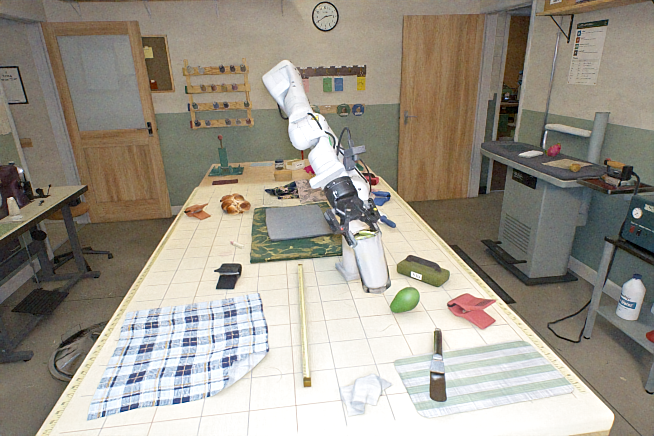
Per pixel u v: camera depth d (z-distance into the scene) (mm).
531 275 3050
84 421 867
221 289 1370
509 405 874
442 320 1168
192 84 4299
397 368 987
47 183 4475
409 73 4391
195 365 1019
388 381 948
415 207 4740
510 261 3043
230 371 966
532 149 3252
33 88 4133
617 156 2730
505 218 3332
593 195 2964
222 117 4453
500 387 920
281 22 4194
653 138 2459
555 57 3236
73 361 1635
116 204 4499
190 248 1693
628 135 2633
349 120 4631
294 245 1653
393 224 1791
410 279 1395
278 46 4270
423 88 4463
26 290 3183
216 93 4359
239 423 850
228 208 2055
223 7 4083
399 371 977
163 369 1010
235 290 1361
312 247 1630
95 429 847
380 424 837
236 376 958
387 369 988
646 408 1940
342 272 1422
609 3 2477
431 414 855
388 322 1167
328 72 4404
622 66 2641
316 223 1836
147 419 867
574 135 3111
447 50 4348
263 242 1689
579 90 3028
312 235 1719
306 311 1232
